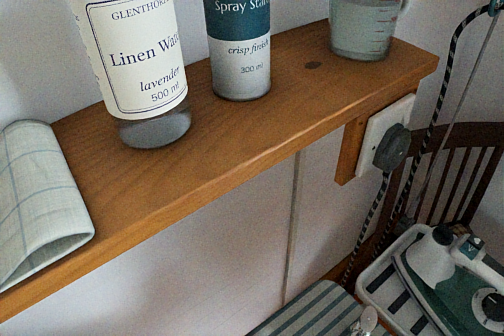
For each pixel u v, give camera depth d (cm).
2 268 17.6
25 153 22.5
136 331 62.5
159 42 20.3
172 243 53.2
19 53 24.3
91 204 22.2
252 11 24.3
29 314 41.4
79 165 25.1
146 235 22.1
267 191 62.3
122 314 55.9
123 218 21.3
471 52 85.8
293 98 30.2
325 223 91.9
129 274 50.7
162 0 19.1
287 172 62.8
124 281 50.9
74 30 26.2
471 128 78.2
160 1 18.9
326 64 34.7
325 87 31.5
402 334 44.8
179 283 61.8
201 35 34.8
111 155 25.7
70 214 19.7
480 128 78.3
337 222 98.1
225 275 71.9
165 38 20.6
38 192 20.2
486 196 102.8
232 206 57.9
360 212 107.4
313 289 50.4
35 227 18.3
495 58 80.8
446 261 41.9
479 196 94.3
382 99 32.6
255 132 27.0
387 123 34.7
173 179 23.6
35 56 25.3
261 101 30.0
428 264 44.4
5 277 17.2
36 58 25.5
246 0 23.5
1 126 26.6
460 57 88.9
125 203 22.2
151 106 22.8
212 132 27.2
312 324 46.4
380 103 33.2
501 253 106.4
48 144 24.3
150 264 52.7
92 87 30.5
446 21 69.8
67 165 24.1
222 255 65.8
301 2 40.5
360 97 30.2
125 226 20.9
